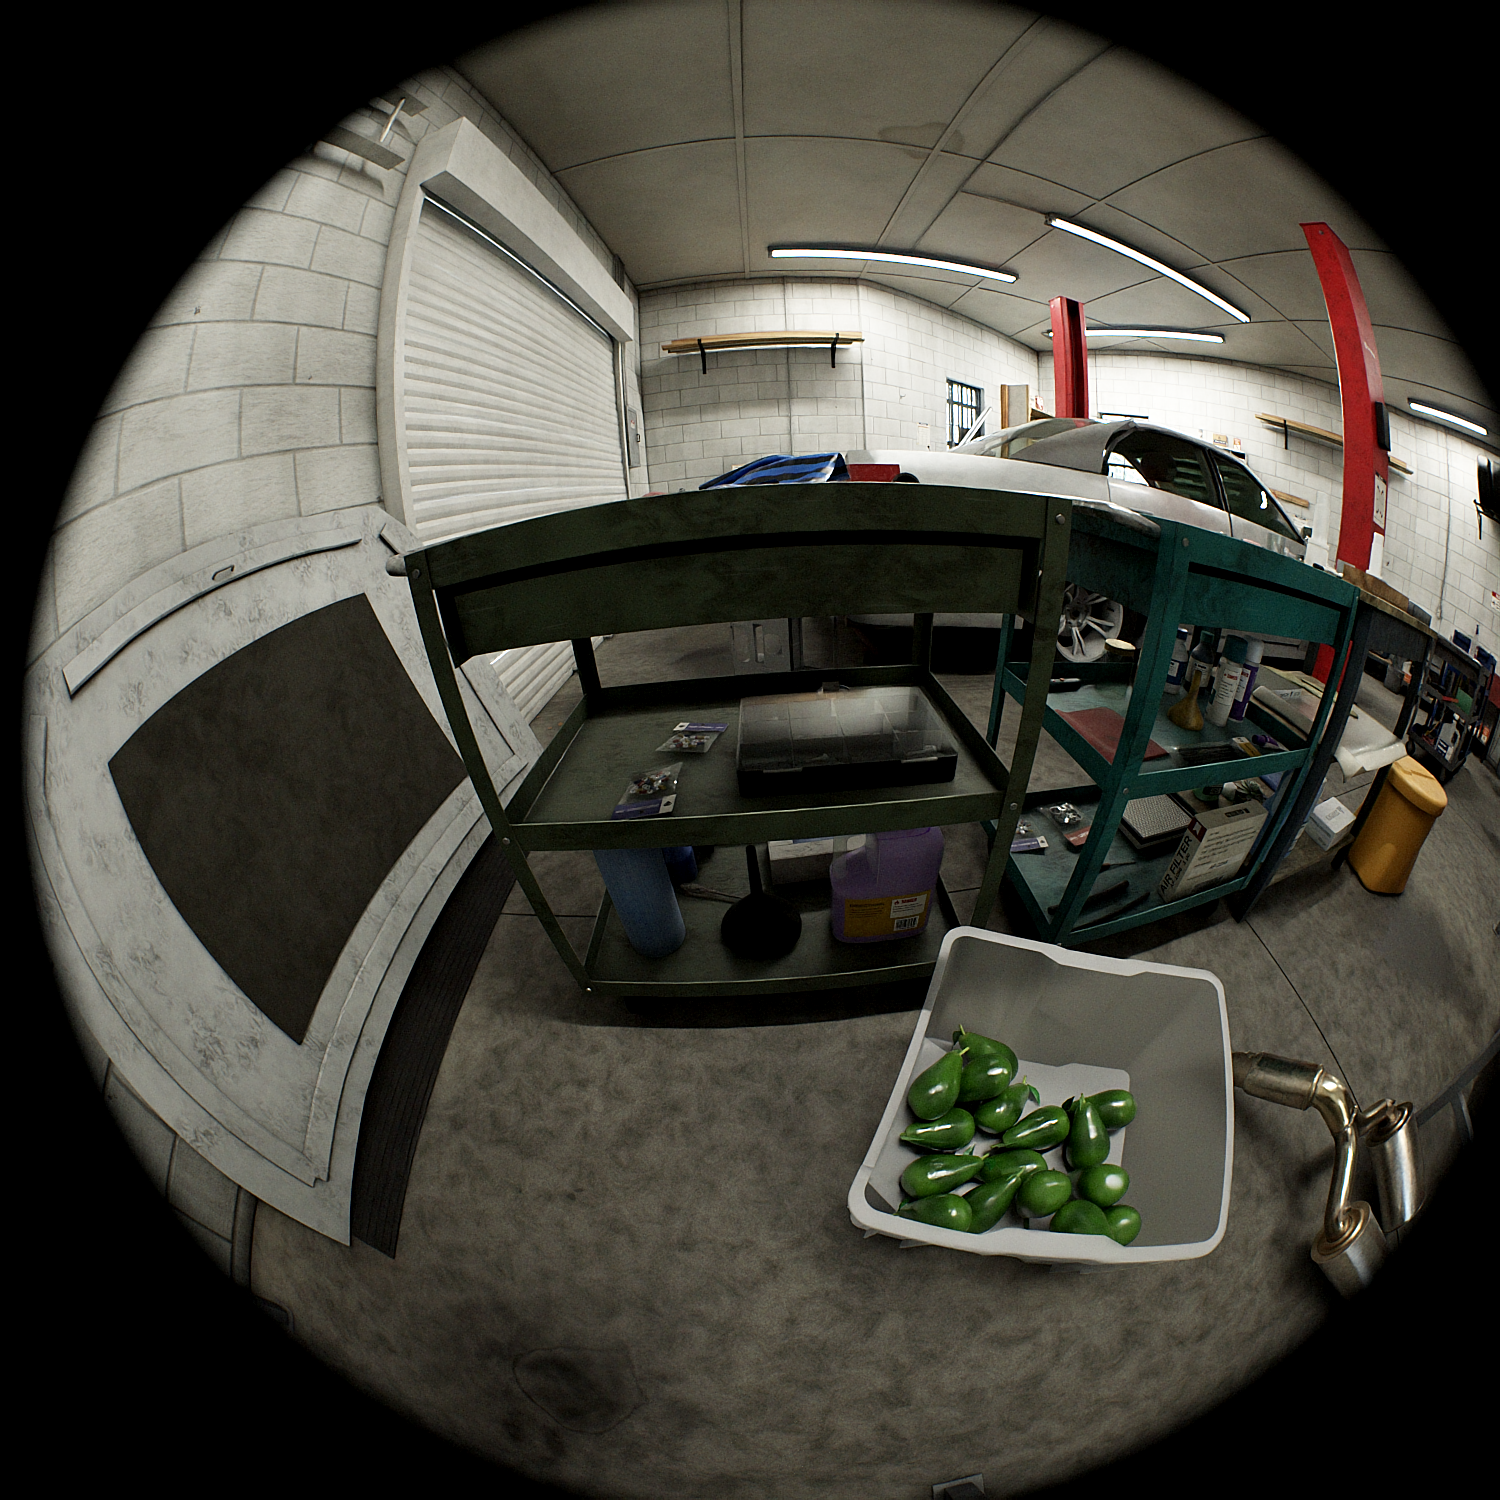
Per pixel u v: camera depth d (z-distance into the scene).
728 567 0.425
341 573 0.815
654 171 1.346
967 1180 0.480
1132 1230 0.297
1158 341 3.296
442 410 1.136
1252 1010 0.632
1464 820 0.702
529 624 0.432
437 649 0.411
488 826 1.269
